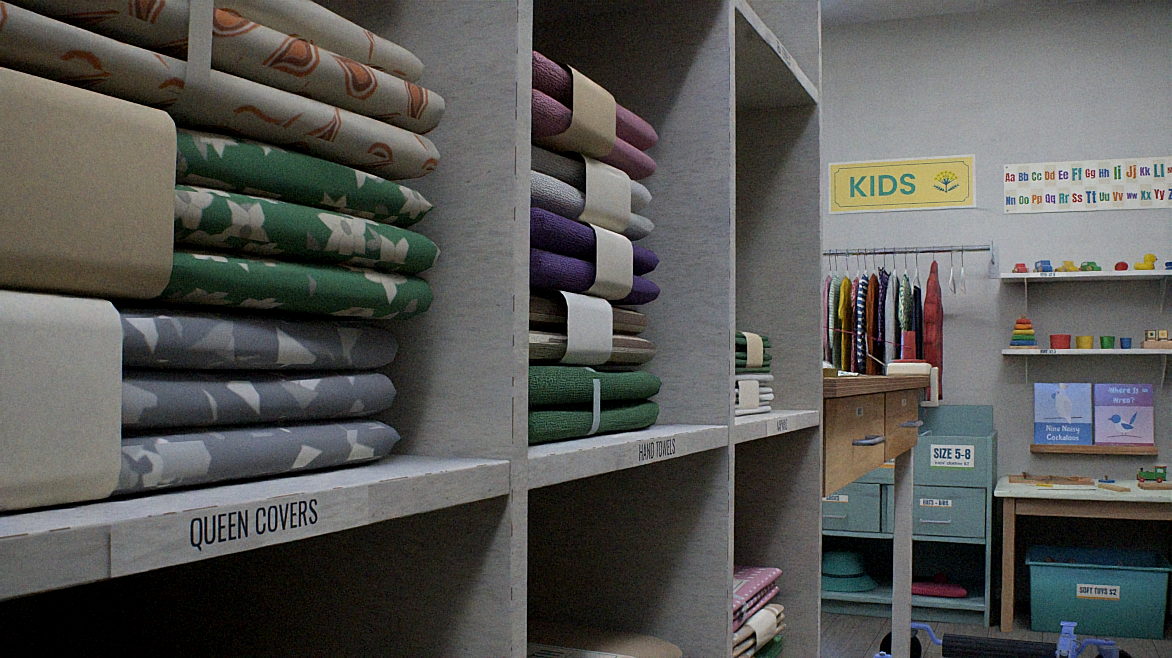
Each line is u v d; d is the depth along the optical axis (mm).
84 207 324
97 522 295
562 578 953
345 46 458
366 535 566
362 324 490
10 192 300
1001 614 3526
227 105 387
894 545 2419
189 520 327
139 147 344
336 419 478
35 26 308
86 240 325
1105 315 3919
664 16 927
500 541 532
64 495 318
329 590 575
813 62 1270
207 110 383
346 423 473
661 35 928
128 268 341
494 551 533
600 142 719
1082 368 3949
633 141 806
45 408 308
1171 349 3628
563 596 952
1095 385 3921
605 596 935
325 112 435
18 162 302
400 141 481
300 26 432
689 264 912
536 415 629
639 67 936
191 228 371
